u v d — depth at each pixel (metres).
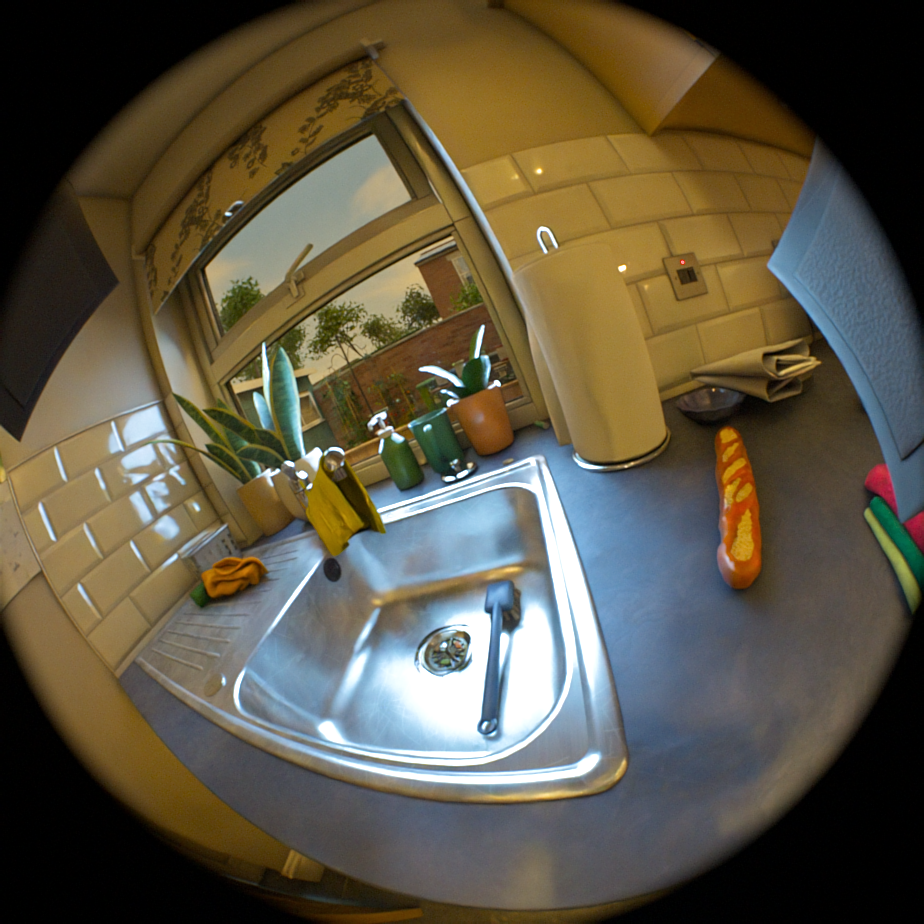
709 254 0.370
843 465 0.131
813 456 0.172
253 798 0.095
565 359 0.349
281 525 0.794
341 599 0.507
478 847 0.066
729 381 0.324
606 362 0.321
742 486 0.191
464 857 0.060
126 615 0.365
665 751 0.082
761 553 0.149
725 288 0.390
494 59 0.248
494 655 0.341
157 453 0.612
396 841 0.074
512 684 0.316
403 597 0.573
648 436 0.346
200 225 0.433
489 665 0.330
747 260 0.349
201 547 0.589
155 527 0.546
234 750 0.145
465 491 0.530
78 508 0.321
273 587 0.470
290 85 0.244
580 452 0.419
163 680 0.249
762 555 0.147
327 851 0.061
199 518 0.702
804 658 0.065
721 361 0.323
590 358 0.326
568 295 0.303
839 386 0.201
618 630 0.175
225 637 0.352
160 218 0.394
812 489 0.149
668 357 0.467
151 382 0.620
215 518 0.762
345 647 0.450
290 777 0.123
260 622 0.369
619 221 0.390
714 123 0.182
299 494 0.567
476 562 0.541
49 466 0.247
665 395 0.492
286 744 0.155
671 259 0.392
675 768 0.069
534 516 0.466
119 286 0.461
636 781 0.075
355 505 0.512
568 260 0.284
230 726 0.172
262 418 0.689
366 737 0.290
